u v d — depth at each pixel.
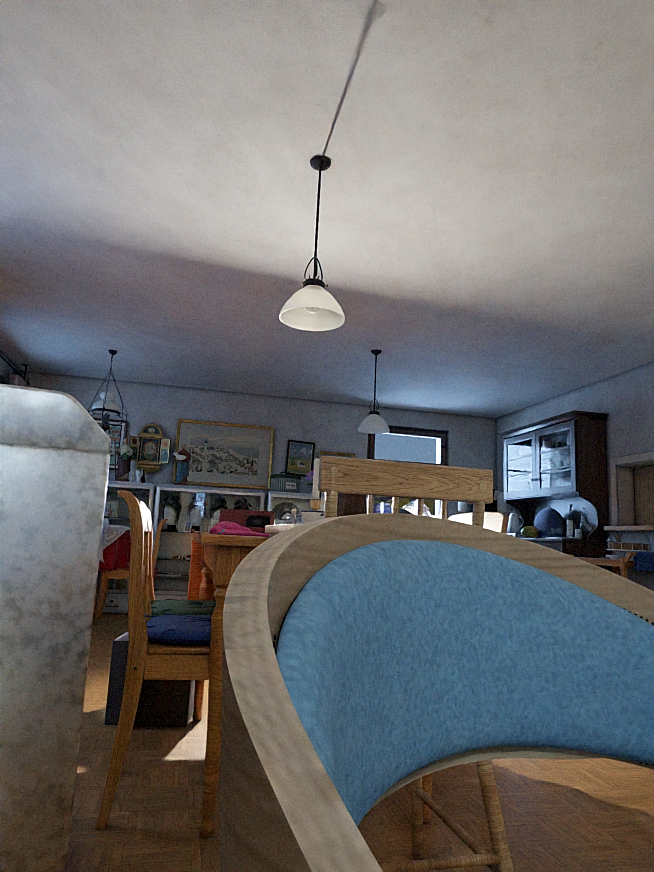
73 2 1.753
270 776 0.157
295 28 1.805
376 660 0.324
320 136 2.284
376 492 1.167
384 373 5.446
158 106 2.165
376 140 2.291
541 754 0.436
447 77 1.966
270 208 2.801
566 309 3.806
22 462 0.899
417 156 2.374
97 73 2.022
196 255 3.311
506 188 2.557
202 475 6.215
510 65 1.905
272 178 2.566
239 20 1.787
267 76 1.999
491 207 2.705
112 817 1.608
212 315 4.208
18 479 0.894
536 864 1.472
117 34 1.858
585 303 3.700
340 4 1.717
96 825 1.536
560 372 5.156
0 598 0.864
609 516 5.096
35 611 0.880
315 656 0.253
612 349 4.511
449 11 1.723
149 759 2.028
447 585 0.404
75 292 3.915
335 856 0.140
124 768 1.942
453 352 4.760
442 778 1.986
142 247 3.248
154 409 6.215
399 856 1.479
